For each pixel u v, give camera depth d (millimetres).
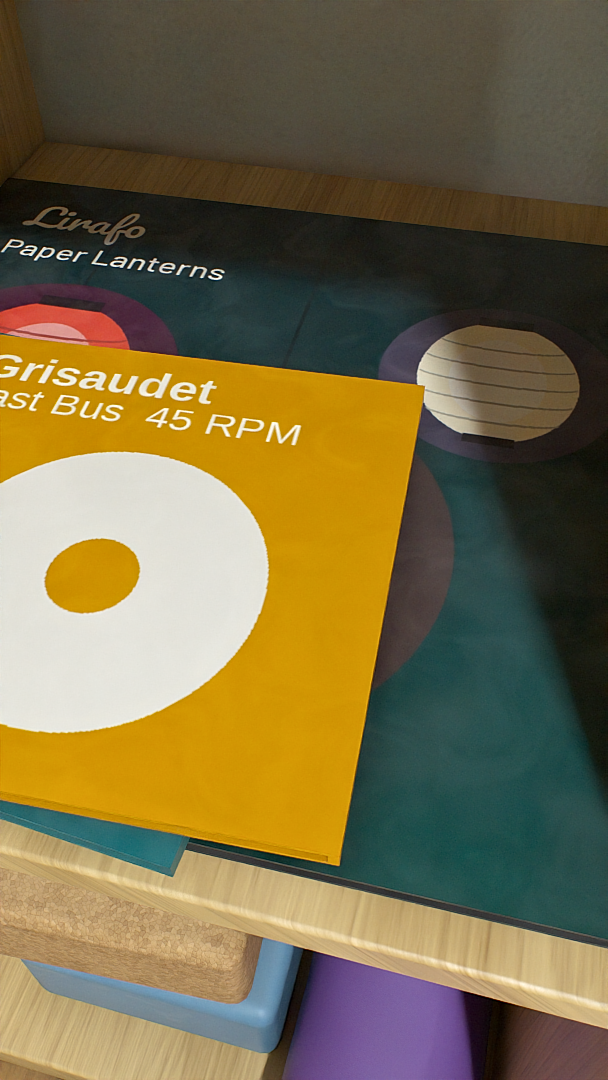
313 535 296
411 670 277
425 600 294
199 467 317
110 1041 539
